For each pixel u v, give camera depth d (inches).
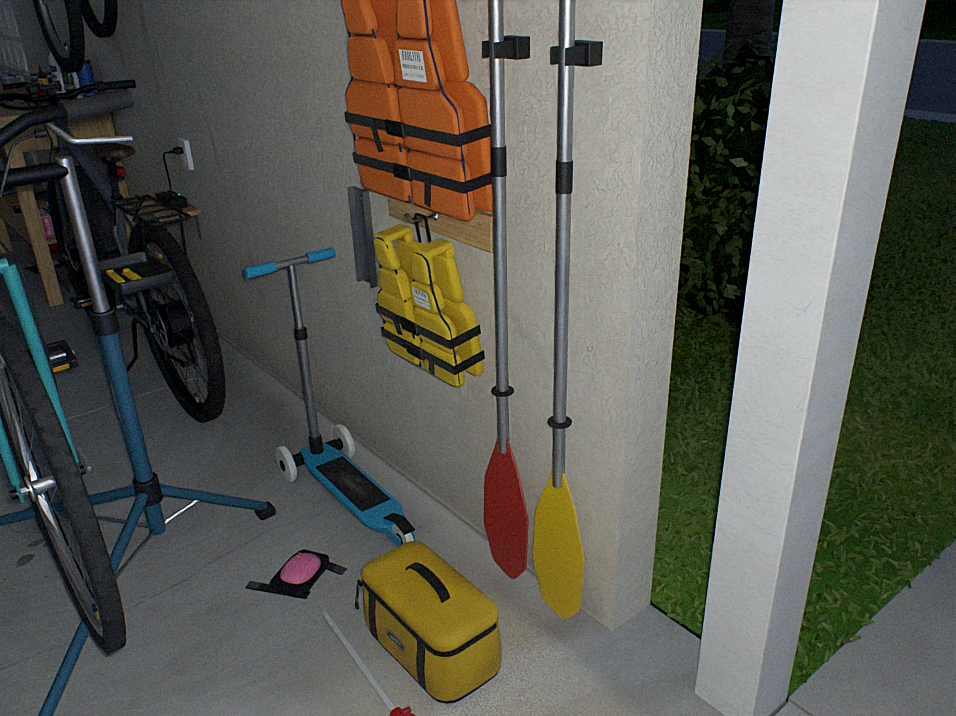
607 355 65.19
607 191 59.83
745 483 57.94
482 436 83.69
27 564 87.34
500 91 61.95
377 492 92.27
